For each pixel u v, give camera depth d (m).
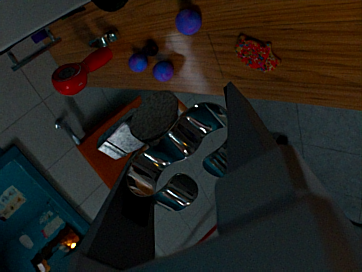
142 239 0.089
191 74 0.457
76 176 0.972
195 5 0.351
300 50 0.300
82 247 0.076
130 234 0.087
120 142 0.115
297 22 0.278
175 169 1.340
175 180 0.082
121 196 0.093
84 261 0.068
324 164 1.611
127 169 0.094
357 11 0.229
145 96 1.133
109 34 0.489
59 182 0.928
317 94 0.324
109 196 0.093
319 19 0.259
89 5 0.499
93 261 0.070
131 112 0.106
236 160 0.053
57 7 0.399
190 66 0.444
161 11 0.397
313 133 1.511
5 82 0.745
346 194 1.646
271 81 0.360
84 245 0.076
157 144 0.095
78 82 0.506
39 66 0.809
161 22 0.414
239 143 0.057
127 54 0.536
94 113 0.982
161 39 0.442
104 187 1.068
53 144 0.890
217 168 0.083
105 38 0.490
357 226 1.719
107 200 0.091
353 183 1.544
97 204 1.057
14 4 0.354
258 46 0.328
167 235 1.386
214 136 1.515
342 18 0.243
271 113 1.630
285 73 0.336
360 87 0.278
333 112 1.325
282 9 0.279
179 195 0.086
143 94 1.124
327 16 0.252
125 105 1.014
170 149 0.098
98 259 0.073
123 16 0.460
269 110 1.624
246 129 0.059
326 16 0.252
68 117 0.913
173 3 0.372
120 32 0.499
